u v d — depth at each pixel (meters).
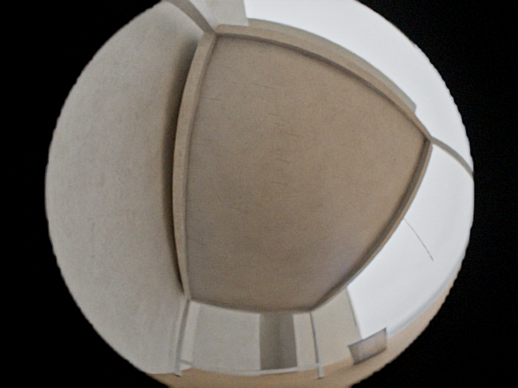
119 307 0.245
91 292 0.138
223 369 0.573
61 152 0.078
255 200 0.643
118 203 0.305
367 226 0.728
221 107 0.478
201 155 0.554
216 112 0.485
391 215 0.702
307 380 0.548
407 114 0.411
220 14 0.376
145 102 0.310
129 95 0.233
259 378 0.989
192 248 0.780
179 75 0.418
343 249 0.801
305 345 1.921
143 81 0.257
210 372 1.105
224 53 0.384
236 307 1.114
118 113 0.222
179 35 0.268
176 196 0.585
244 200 0.642
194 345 1.592
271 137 0.529
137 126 0.317
